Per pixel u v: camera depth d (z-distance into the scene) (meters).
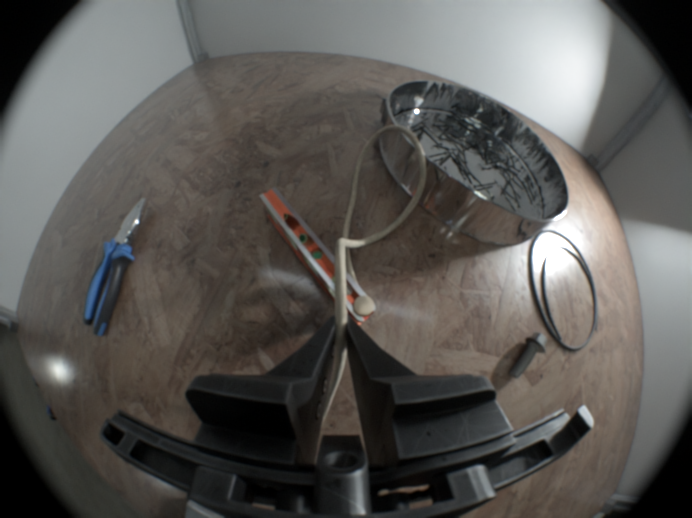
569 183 0.315
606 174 0.356
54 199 0.207
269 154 0.260
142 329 0.165
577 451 0.124
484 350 0.183
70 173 0.234
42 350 0.112
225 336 0.174
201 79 0.378
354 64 0.407
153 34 0.248
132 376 0.144
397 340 0.184
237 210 0.224
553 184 0.241
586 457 0.115
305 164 0.255
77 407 0.105
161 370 0.153
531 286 0.213
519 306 0.202
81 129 0.217
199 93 0.342
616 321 0.200
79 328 0.147
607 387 0.157
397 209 0.237
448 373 0.174
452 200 0.202
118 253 0.169
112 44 0.158
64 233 0.193
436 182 0.200
